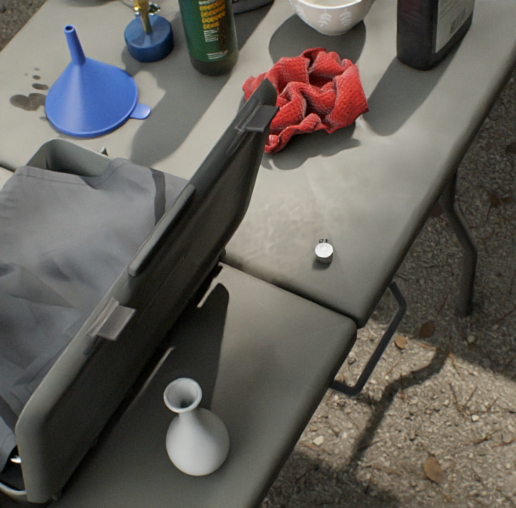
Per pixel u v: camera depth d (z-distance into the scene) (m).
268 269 1.220
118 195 1.237
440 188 1.276
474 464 1.869
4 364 1.089
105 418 1.038
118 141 1.339
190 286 1.100
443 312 2.036
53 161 1.280
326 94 1.293
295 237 1.240
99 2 1.476
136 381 1.156
